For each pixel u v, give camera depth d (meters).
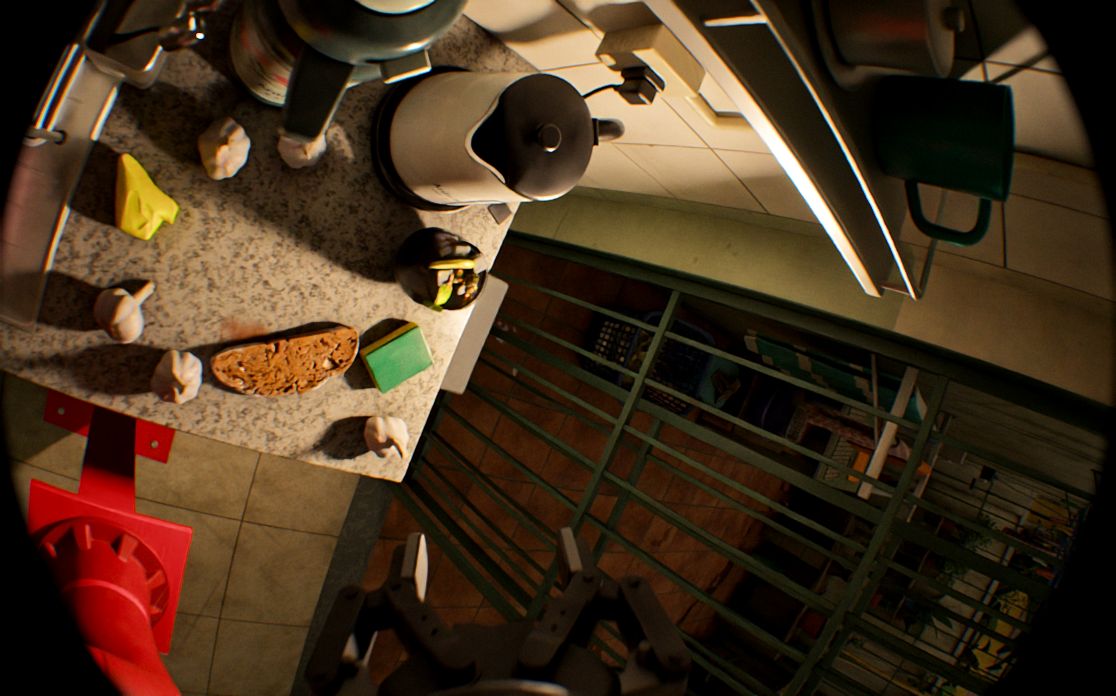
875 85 0.295
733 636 3.800
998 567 0.605
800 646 3.261
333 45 0.292
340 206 0.598
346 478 1.608
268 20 0.294
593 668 0.169
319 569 1.613
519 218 1.475
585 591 0.211
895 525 0.757
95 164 0.405
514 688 0.132
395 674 0.162
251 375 0.570
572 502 1.253
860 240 0.322
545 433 1.248
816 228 0.835
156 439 1.189
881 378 1.235
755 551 3.752
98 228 0.425
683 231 1.080
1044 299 0.568
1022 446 1.584
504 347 1.864
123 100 0.406
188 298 0.511
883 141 0.302
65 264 0.408
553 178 0.503
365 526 1.685
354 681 0.162
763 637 0.768
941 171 0.280
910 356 0.746
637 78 0.529
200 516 1.319
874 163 0.314
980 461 2.638
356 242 0.623
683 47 0.507
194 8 0.328
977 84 0.249
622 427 1.105
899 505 0.694
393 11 0.290
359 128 0.585
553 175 0.502
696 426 1.090
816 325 0.879
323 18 0.274
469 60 0.644
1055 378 0.533
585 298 2.034
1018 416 1.232
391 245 0.652
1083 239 0.389
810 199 0.284
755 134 0.623
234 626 1.443
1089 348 0.500
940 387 0.700
